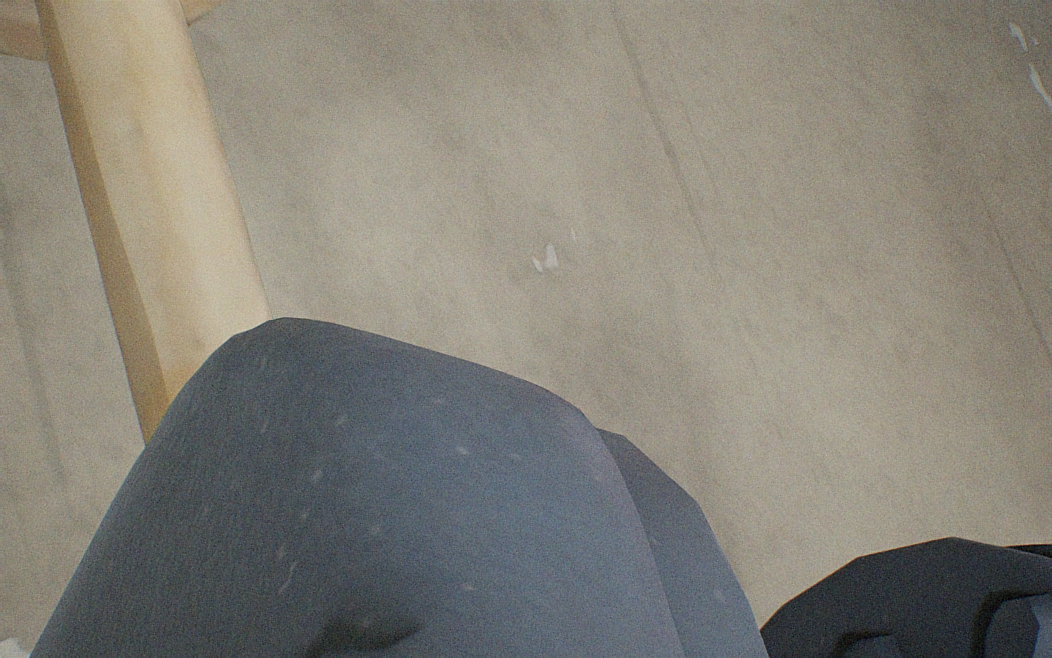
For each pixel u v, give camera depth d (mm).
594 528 56
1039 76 458
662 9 369
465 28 328
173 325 97
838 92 397
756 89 378
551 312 311
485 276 304
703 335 333
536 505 55
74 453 242
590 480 57
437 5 326
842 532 334
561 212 323
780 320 349
